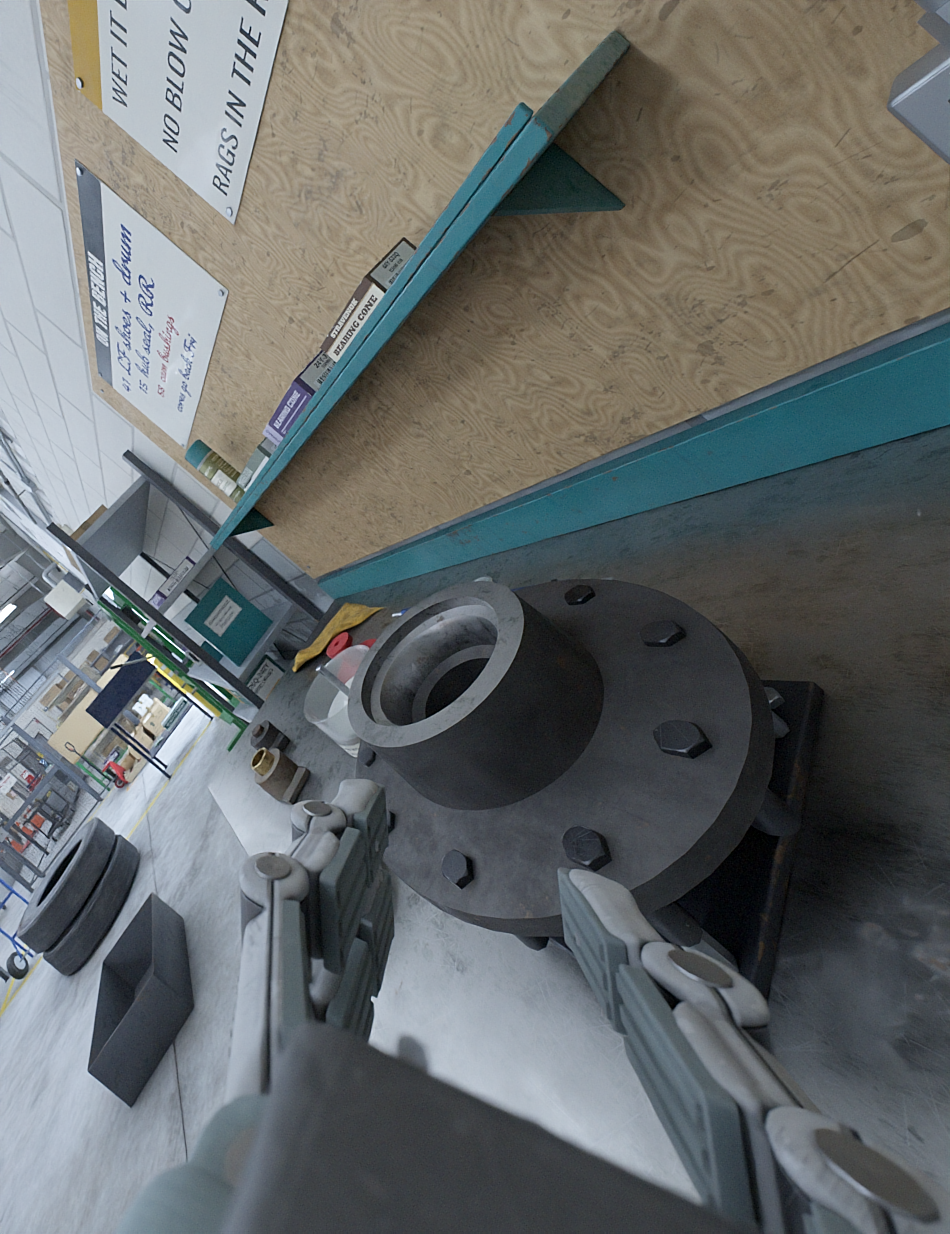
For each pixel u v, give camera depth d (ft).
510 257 1.445
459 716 0.952
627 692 0.928
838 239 1.026
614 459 1.761
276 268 2.032
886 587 0.998
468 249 1.502
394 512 2.828
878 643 0.946
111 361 3.698
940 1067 0.604
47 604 28.889
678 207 1.142
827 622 1.043
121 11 1.625
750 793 0.701
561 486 1.946
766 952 0.775
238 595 5.348
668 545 1.565
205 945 6.974
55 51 1.919
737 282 1.174
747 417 1.351
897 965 0.680
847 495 1.197
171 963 6.657
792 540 1.233
